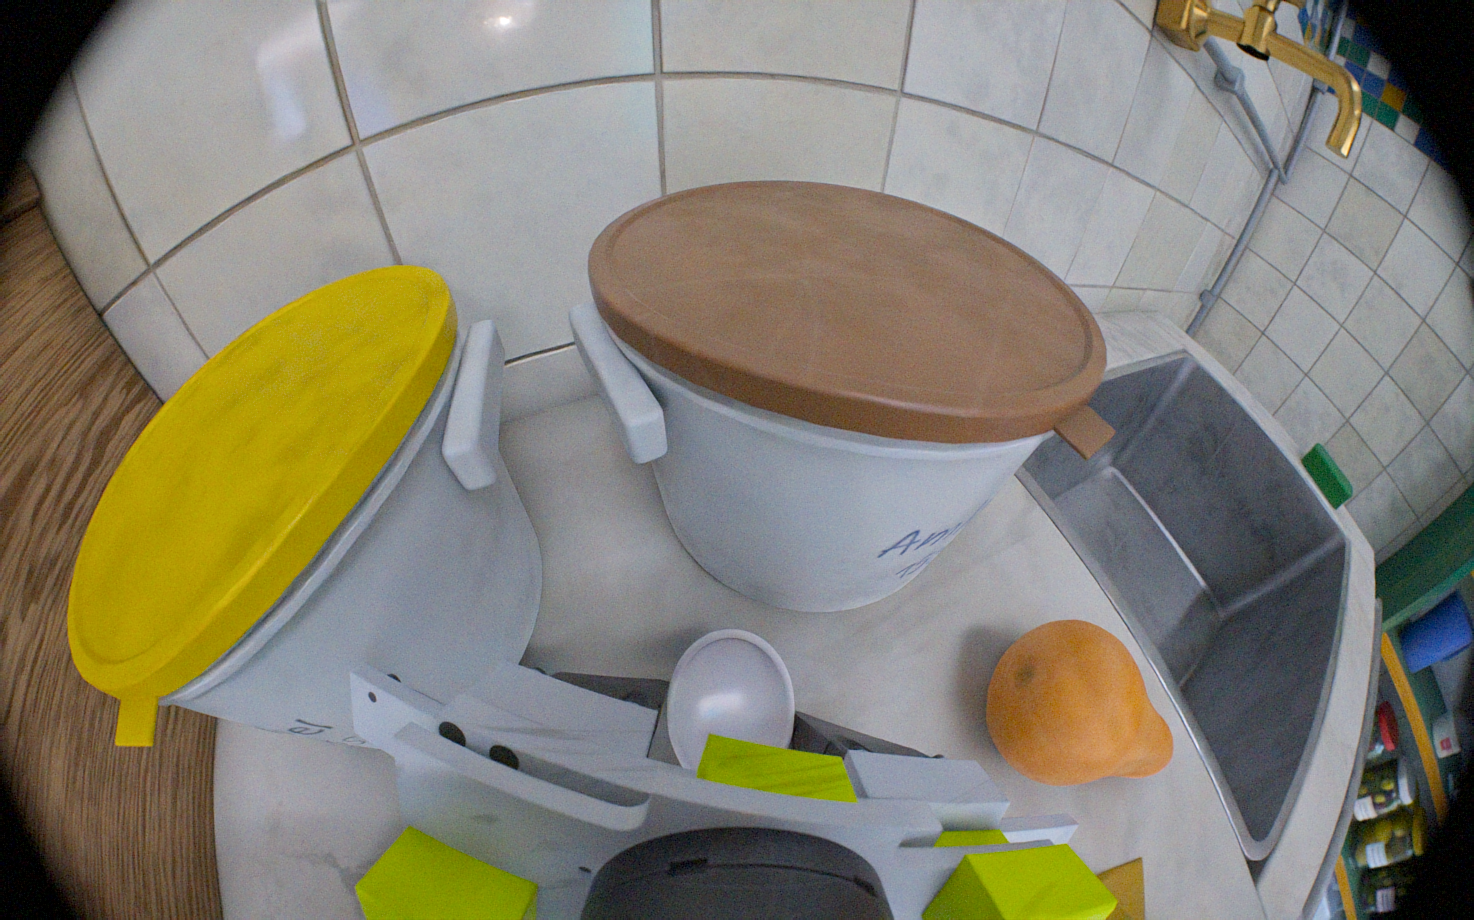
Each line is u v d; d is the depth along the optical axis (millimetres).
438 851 54
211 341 128
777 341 92
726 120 179
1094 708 102
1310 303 359
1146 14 123
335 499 66
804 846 53
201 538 54
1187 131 226
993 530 220
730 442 109
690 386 99
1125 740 96
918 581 202
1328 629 157
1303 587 246
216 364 105
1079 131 222
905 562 151
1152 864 98
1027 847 61
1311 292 348
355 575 78
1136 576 462
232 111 65
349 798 120
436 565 107
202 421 80
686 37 138
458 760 58
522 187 170
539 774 66
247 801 101
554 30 116
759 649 140
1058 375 91
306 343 103
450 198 157
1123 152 244
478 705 74
